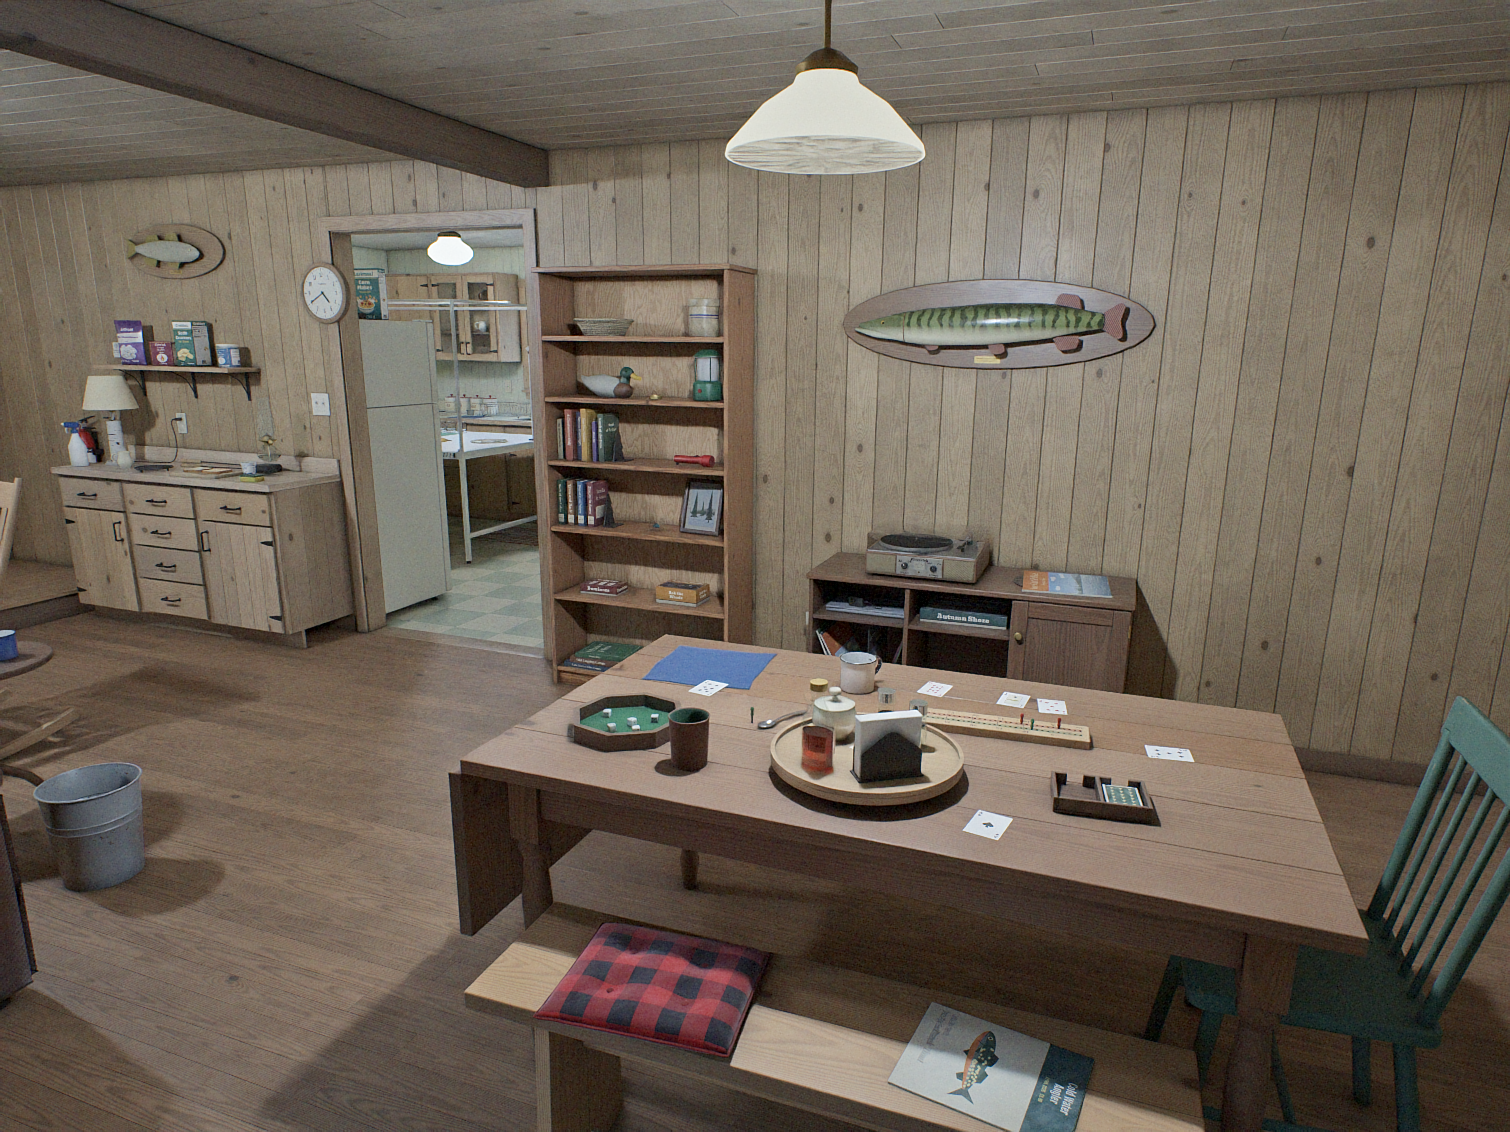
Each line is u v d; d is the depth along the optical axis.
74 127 3.862
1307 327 3.310
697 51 2.741
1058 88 3.092
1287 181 3.235
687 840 1.823
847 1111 1.448
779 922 2.632
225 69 2.713
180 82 2.598
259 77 2.817
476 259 8.585
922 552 3.559
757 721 2.110
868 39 2.617
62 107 3.532
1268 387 3.393
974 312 3.559
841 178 3.761
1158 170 3.364
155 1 2.400
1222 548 3.566
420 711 4.101
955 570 3.532
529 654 4.853
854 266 3.820
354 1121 1.950
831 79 1.729
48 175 5.031
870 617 3.712
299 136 3.965
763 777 1.837
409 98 3.317
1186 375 3.478
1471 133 3.033
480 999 1.660
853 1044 1.554
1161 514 3.616
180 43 2.583
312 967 2.424
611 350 4.258
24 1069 2.081
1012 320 3.512
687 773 1.850
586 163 4.133
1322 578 3.468
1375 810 3.319
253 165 4.644
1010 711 2.186
